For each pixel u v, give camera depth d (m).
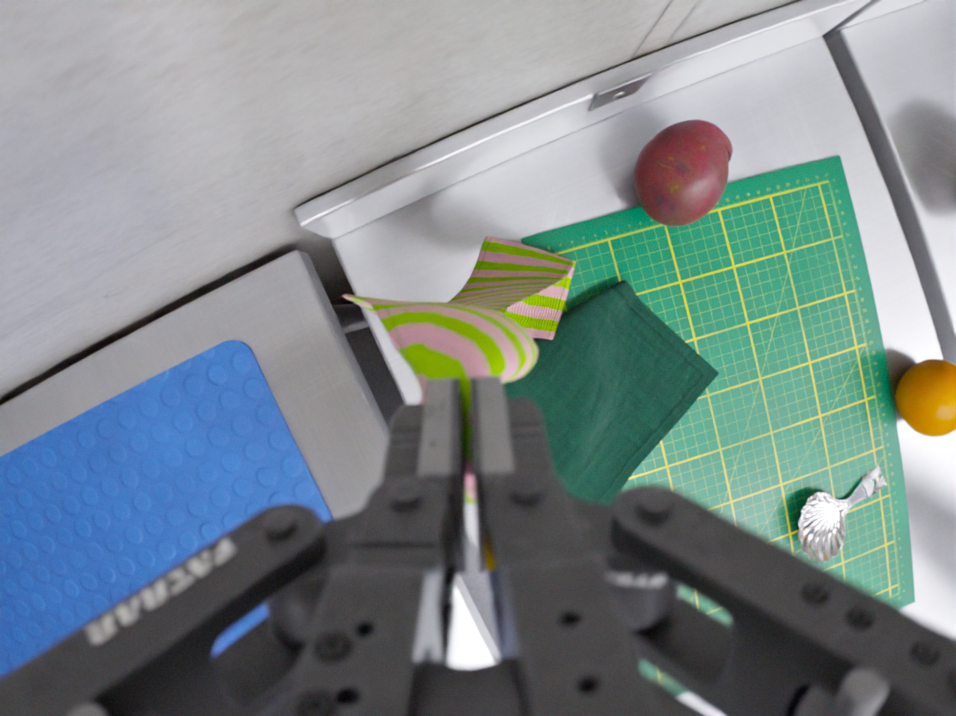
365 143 0.372
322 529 0.093
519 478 0.099
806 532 0.558
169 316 0.538
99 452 0.545
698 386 0.546
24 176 0.203
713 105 0.528
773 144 0.532
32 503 0.549
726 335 0.544
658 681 0.068
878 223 0.539
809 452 0.554
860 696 0.060
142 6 0.151
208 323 0.539
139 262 0.385
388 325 0.216
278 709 0.066
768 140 0.531
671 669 0.090
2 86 0.149
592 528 0.097
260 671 0.091
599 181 0.533
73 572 0.555
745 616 0.076
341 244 0.535
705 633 0.094
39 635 0.561
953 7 0.520
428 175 0.458
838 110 0.529
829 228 0.536
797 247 0.538
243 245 0.479
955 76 0.527
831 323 0.544
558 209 0.535
